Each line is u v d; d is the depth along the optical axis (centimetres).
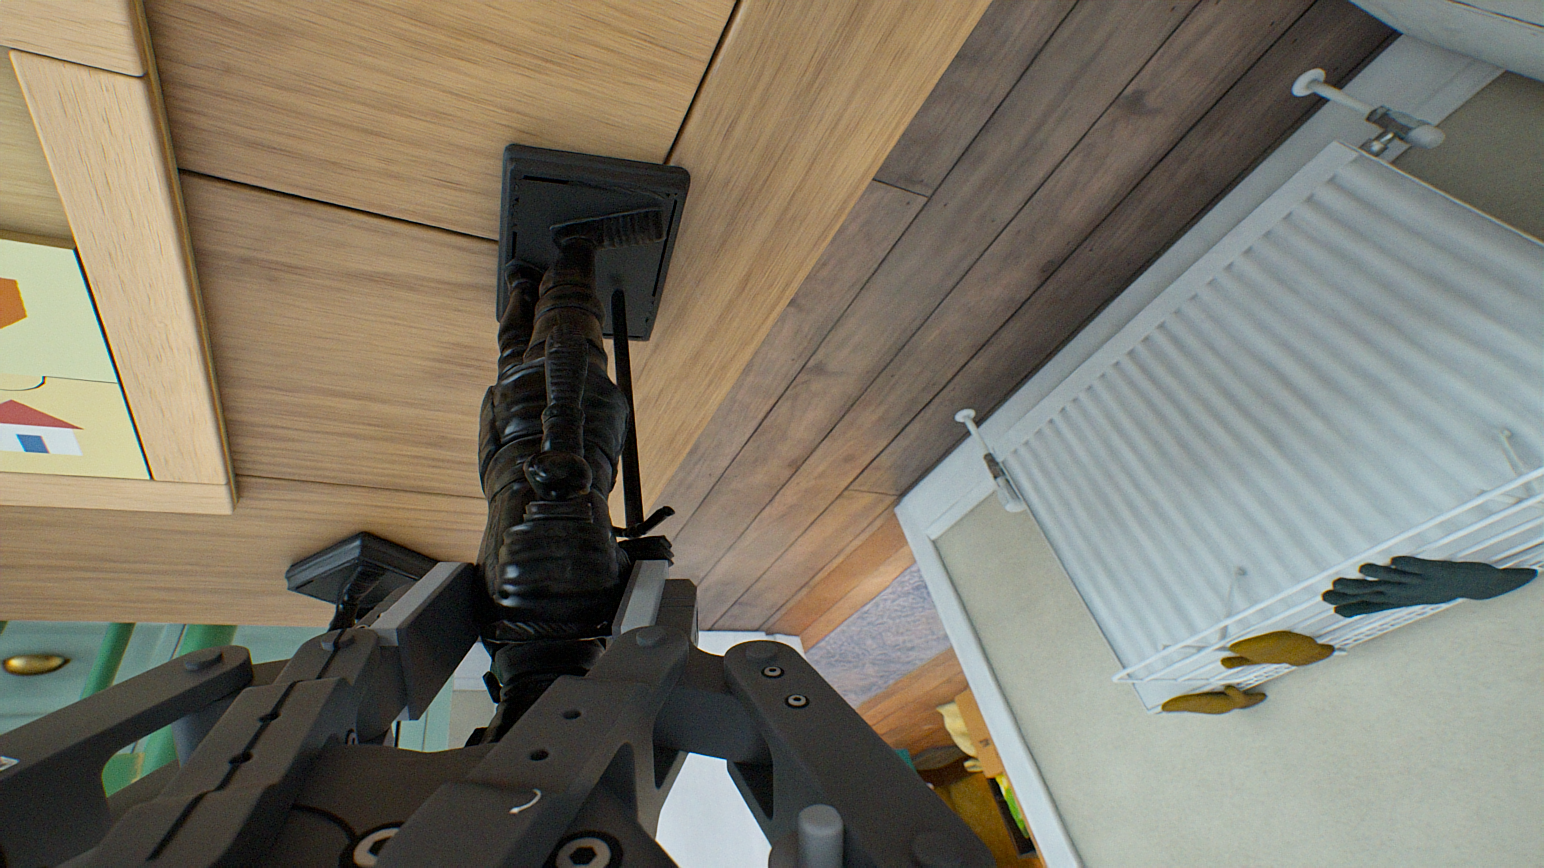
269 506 37.7
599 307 21.9
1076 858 126.0
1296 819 99.9
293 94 22.3
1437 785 88.3
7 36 19.1
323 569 40.3
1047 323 141.9
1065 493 128.7
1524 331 79.8
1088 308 140.3
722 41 23.2
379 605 15.2
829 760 9.4
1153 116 109.0
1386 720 93.4
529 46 22.3
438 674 14.8
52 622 140.0
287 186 24.5
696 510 174.8
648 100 24.2
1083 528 124.6
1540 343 78.6
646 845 8.2
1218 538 103.6
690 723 12.1
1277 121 113.2
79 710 10.7
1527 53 78.9
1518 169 92.5
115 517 36.5
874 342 138.6
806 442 160.2
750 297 31.6
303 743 9.1
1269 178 117.5
